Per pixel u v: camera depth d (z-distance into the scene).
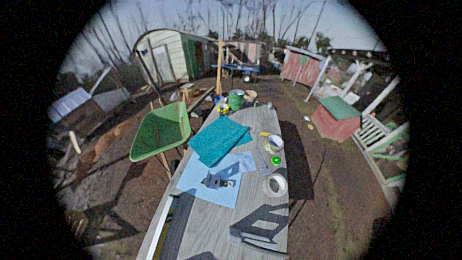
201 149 0.476
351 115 0.925
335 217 0.607
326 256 0.355
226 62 3.466
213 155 0.450
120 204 0.698
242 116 0.684
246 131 0.559
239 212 0.293
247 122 0.638
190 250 0.193
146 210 0.740
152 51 2.778
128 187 0.872
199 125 1.733
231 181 0.365
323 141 1.490
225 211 0.296
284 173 0.392
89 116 1.329
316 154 1.284
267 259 0.171
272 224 0.254
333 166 1.096
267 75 5.473
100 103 1.592
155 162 1.184
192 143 0.507
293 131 1.663
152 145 0.877
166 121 1.176
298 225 0.663
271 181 0.371
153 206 0.788
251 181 0.376
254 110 0.747
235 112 0.718
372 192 0.615
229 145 0.480
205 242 0.217
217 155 0.452
